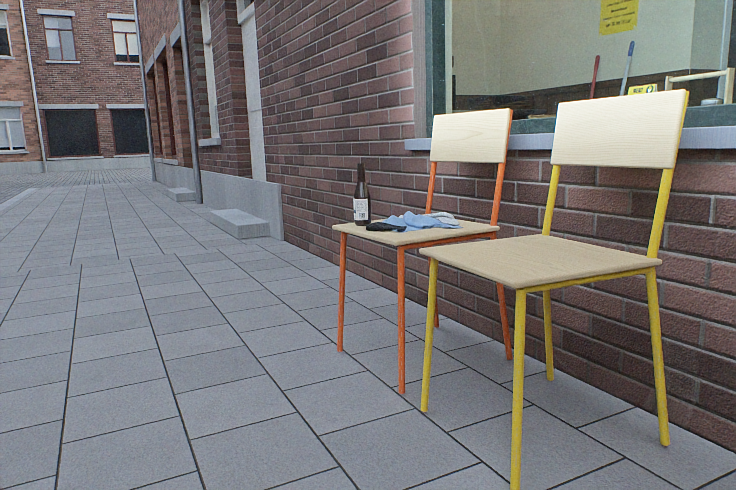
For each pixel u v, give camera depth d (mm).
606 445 1316
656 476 1191
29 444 1413
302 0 3352
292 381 1733
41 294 2910
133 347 2081
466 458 1283
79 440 1424
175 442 1398
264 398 1623
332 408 1547
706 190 1254
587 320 1615
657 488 1151
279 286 2901
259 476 1241
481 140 1772
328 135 3229
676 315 1357
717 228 1241
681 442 1317
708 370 1299
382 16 2495
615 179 1471
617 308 1514
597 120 1360
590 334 1611
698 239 1284
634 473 1204
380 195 2718
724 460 1239
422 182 2351
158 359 1953
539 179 1725
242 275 3177
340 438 1389
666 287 1373
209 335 2184
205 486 1212
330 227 3369
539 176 1723
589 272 1116
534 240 1456
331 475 1236
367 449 1335
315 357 1921
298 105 3632
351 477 1226
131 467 1294
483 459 1276
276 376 1774
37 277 3312
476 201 2028
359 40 2728
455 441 1356
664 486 1156
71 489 1218
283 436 1408
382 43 2524
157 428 1471
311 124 3457
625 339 1502
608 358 1562
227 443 1384
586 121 1394
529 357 1855
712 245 1256
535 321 1816
